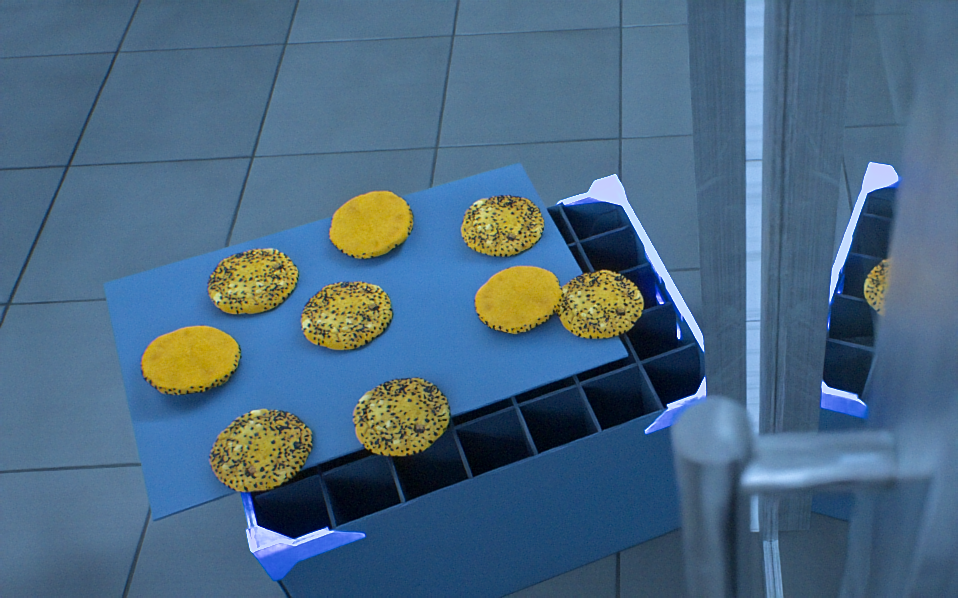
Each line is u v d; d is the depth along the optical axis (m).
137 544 1.401
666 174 1.774
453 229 1.341
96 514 1.428
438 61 1.958
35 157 1.835
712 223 0.952
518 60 1.954
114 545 1.401
